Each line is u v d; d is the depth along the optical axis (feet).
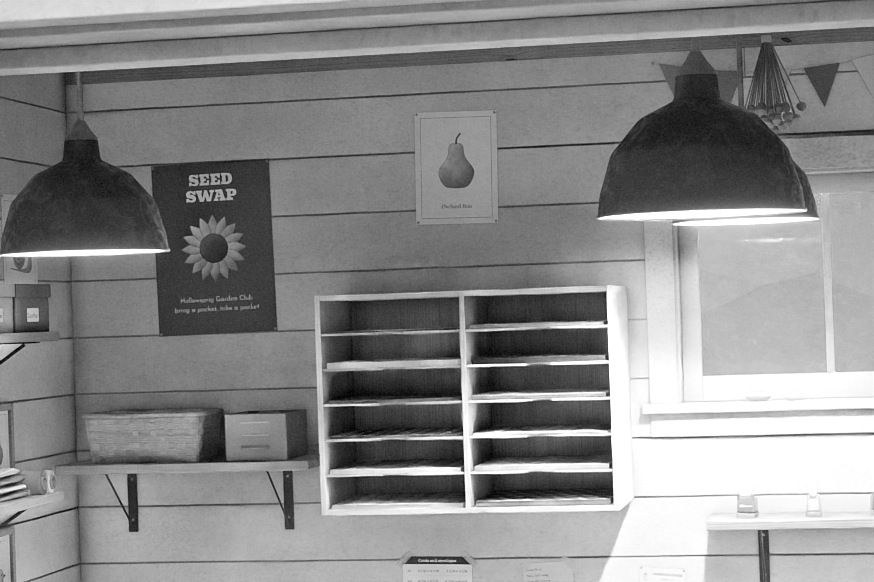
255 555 17.645
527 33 4.554
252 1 4.399
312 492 17.558
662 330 16.997
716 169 10.010
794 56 16.862
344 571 17.509
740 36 14.905
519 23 4.557
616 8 4.451
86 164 12.747
